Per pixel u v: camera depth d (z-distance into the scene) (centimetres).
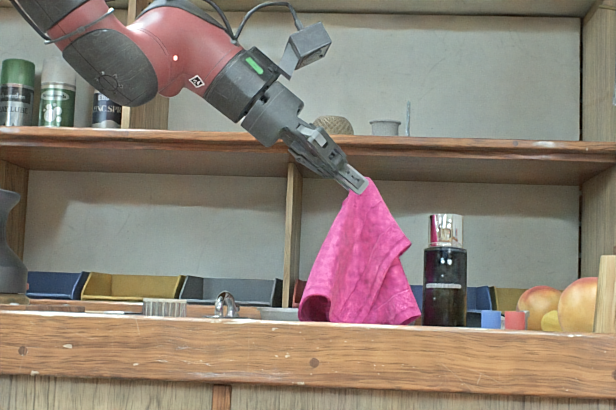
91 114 176.2
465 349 87.3
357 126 173.2
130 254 173.0
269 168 161.9
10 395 91.2
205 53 120.6
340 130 149.9
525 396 88.5
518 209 169.9
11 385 91.3
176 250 172.6
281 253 171.5
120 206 174.1
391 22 174.8
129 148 146.5
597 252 155.6
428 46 174.0
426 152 143.8
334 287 119.6
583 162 143.4
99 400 90.7
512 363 86.9
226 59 121.2
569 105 171.4
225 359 88.4
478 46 173.4
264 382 88.1
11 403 91.1
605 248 150.2
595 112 160.1
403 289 121.7
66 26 109.2
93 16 109.2
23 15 113.5
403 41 174.3
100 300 152.2
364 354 87.8
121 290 169.0
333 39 175.1
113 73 111.2
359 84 174.0
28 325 89.8
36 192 175.3
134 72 111.7
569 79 171.9
